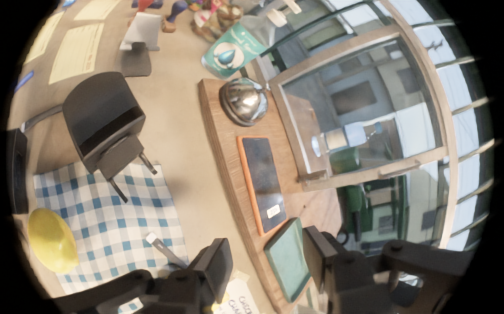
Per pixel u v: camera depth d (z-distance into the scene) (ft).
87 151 0.263
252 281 0.746
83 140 0.256
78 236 0.256
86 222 0.303
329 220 1.455
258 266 0.730
